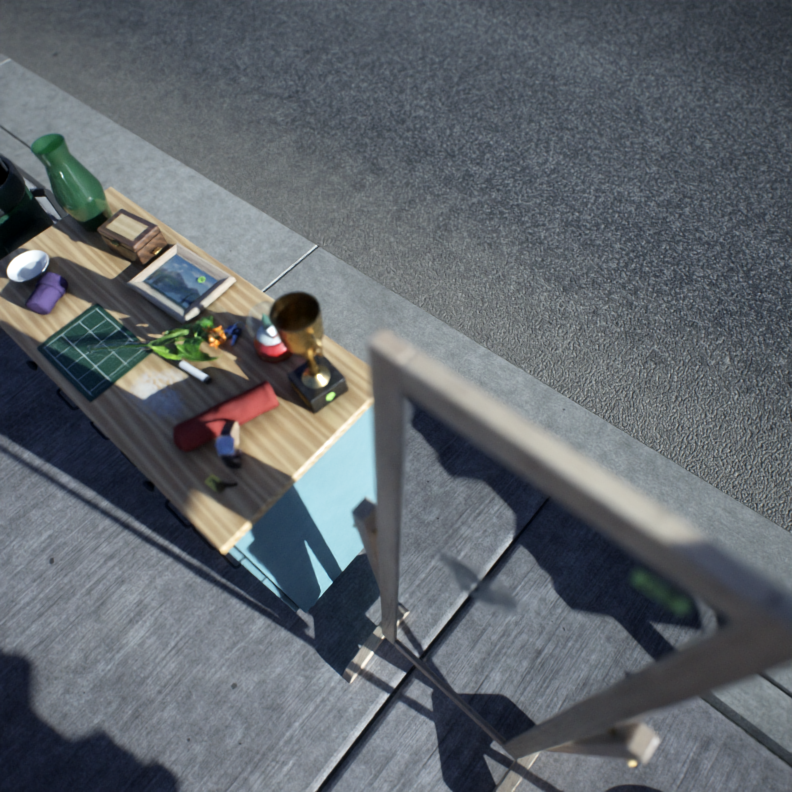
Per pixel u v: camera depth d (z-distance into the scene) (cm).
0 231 175.5
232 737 163.9
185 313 133.2
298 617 179.6
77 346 133.3
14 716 172.1
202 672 173.7
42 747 167.0
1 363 246.0
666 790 148.6
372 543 105.0
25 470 216.8
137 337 133.0
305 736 162.4
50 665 178.8
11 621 187.2
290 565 139.1
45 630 184.7
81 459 217.1
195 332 127.1
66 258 149.9
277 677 171.1
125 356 130.4
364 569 185.6
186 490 111.5
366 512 93.9
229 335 130.5
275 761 159.9
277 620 179.7
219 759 161.3
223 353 128.5
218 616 182.0
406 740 159.6
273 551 126.5
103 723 168.9
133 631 182.0
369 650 167.2
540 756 154.9
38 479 214.3
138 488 208.5
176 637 179.8
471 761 155.7
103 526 201.9
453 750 157.4
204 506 109.4
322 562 156.4
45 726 169.8
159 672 174.8
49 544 200.2
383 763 157.3
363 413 123.0
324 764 158.4
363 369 122.7
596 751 90.8
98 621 184.6
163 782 159.7
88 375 128.5
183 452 116.0
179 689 171.8
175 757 162.6
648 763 151.9
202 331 128.7
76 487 211.0
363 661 166.7
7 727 170.6
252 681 171.1
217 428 113.1
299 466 112.0
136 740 165.7
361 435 128.8
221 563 191.0
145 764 162.3
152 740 165.4
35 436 224.6
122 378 127.4
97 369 129.1
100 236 153.3
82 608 187.3
